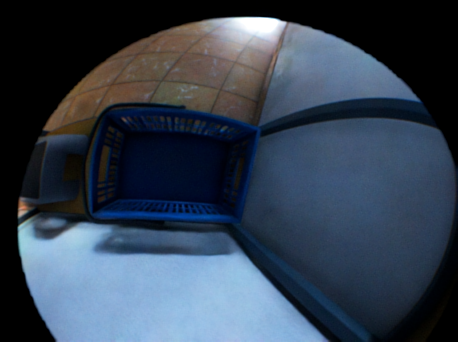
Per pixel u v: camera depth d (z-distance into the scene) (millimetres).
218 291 270
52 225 180
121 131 245
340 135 231
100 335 69
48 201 113
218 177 513
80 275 141
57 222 216
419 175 82
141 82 263
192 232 542
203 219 344
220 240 529
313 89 254
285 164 419
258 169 564
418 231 95
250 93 531
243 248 504
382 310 125
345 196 244
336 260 254
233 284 303
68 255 156
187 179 469
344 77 130
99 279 169
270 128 369
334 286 244
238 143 415
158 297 205
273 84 446
